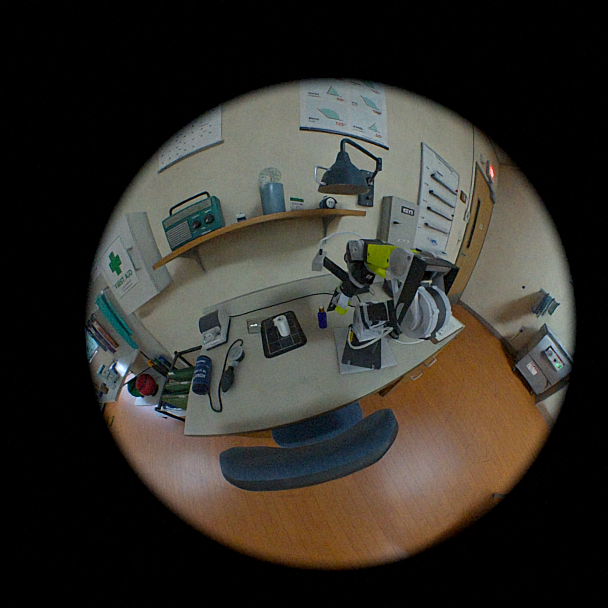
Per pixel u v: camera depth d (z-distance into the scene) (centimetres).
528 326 63.4
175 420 58.8
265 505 31.4
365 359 40.2
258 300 62.9
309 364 41.7
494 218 69.1
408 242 64.6
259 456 15.8
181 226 19.6
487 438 41.4
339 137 22.5
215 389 32.6
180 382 39.1
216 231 24.6
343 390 35.1
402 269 15.2
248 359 42.7
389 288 71.0
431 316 13.7
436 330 15.4
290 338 49.8
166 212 16.6
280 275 61.4
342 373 38.6
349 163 16.2
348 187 25.1
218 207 24.6
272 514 26.8
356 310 35.7
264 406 30.9
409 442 65.1
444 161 28.6
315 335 51.1
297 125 15.0
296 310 63.4
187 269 37.2
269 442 69.5
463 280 147.7
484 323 147.4
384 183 42.7
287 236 50.2
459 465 37.5
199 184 18.3
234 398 31.5
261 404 31.3
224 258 44.1
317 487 47.1
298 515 29.3
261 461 13.2
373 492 41.8
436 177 37.2
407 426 74.7
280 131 15.5
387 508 30.3
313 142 22.9
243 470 10.7
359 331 36.5
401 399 92.1
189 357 64.4
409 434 69.7
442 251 87.4
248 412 29.0
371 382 36.3
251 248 47.1
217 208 24.1
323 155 28.4
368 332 39.8
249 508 26.2
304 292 70.8
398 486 41.8
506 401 54.9
